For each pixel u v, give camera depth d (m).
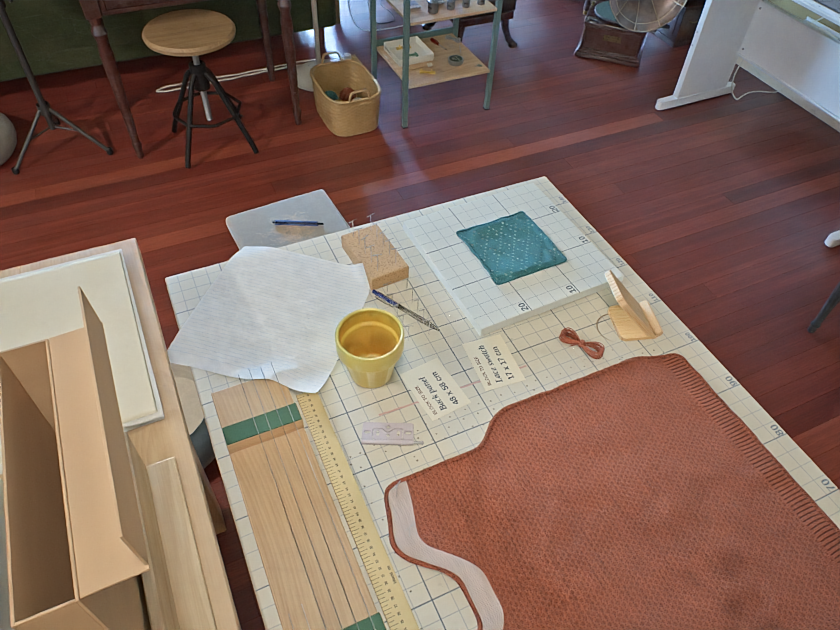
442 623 0.803
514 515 0.893
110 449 0.470
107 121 2.889
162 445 0.837
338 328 0.982
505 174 2.743
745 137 2.998
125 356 0.912
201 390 1.015
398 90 3.154
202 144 2.802
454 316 1.136
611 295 1.184
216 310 1.123
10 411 0.561
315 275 1.188
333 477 0.921
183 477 0.809
